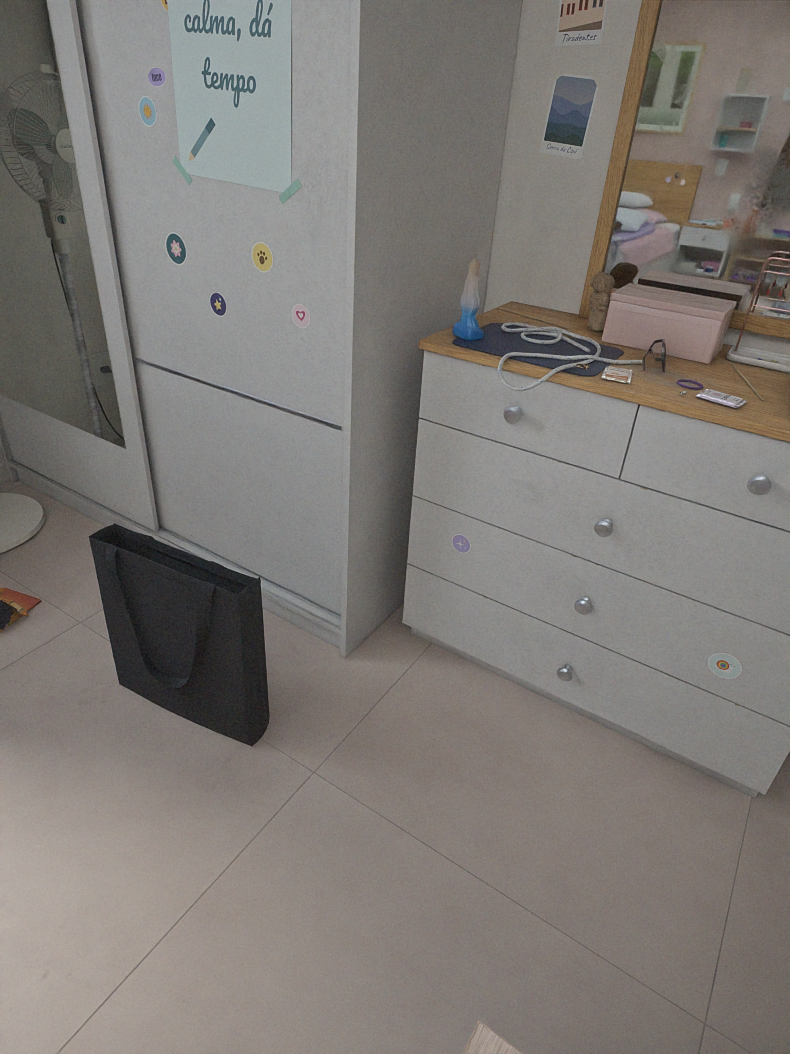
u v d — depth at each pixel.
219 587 1.355
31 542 2.047
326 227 1.226
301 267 1.297
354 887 1.197
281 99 1.165
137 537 1.397
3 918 1.119
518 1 1.351
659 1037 1.026
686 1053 1.010
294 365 1.416
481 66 1.316
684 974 1.105
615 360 1.250
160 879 1.190
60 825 1.266
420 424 1.417
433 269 1.419
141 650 1.427
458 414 1.353
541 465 1.296
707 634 1.251
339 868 1.225
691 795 1.403
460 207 1.428
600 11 1.302
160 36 1.253
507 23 1.344
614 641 1.374
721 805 1.386
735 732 1.306
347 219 1.151
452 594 1.574
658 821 1.346
